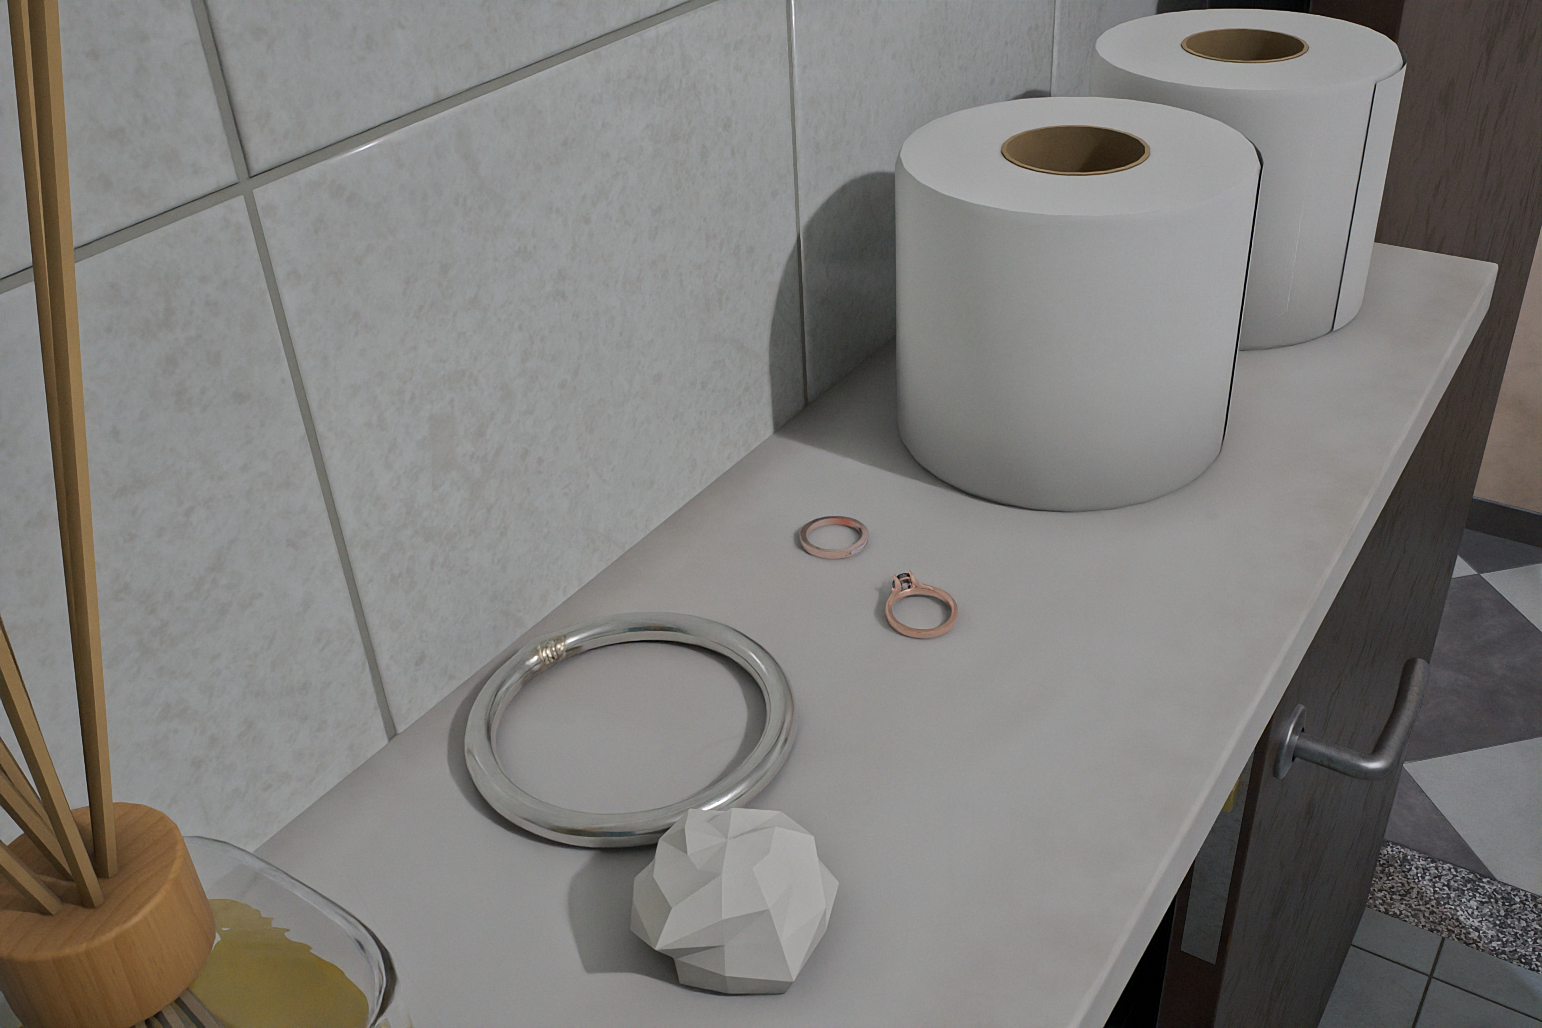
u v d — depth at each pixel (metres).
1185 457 0.439
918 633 0.392
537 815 0.333
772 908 0.287
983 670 0.380
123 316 0.272
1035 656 0.384
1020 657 0.384
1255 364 0.515
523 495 0.388
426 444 0.352
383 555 0.349
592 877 0.326
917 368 0.448
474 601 0.383
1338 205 0.498
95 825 0.202
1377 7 0.612
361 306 0.322
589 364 0.397
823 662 0.387
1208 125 0.444
